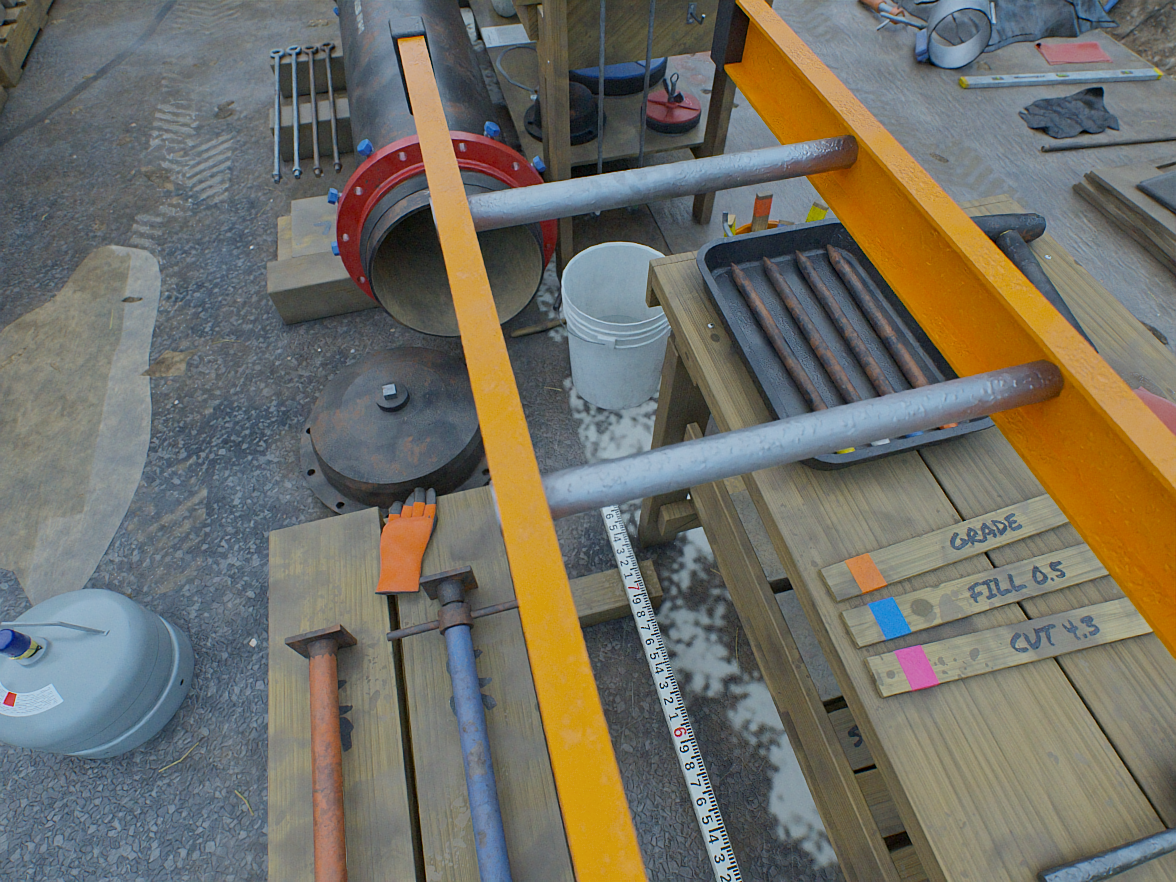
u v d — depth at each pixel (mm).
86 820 1248
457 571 1216
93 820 1248
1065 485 462
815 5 3217
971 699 621
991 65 2888
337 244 1582
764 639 922
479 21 2560
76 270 2120
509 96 2245
